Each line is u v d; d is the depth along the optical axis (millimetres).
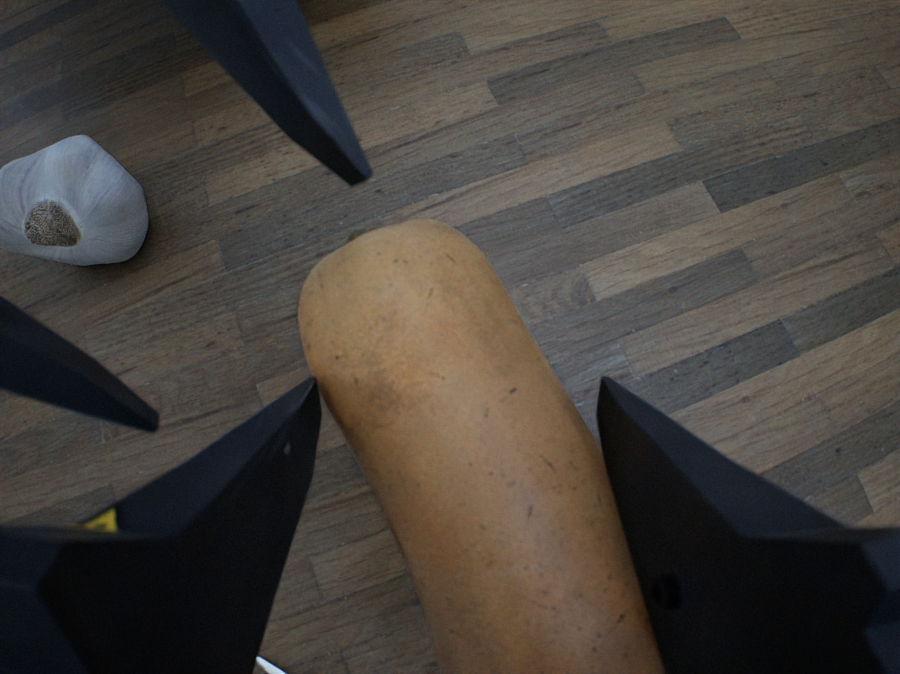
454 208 251
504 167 257
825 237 244
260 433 99
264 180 258
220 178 259
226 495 84
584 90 269
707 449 93
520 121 264
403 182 256
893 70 275
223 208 254
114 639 58
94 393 84
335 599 205
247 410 227
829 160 256
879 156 257
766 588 65
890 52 279
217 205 255
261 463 95
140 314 240
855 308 234
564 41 279
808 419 220
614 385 119
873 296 235
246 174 259
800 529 71
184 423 226
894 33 284
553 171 256
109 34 293
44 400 80
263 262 246
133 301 242
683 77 272
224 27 94
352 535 212
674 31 281
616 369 228
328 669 197
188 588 74
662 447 94
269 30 87
